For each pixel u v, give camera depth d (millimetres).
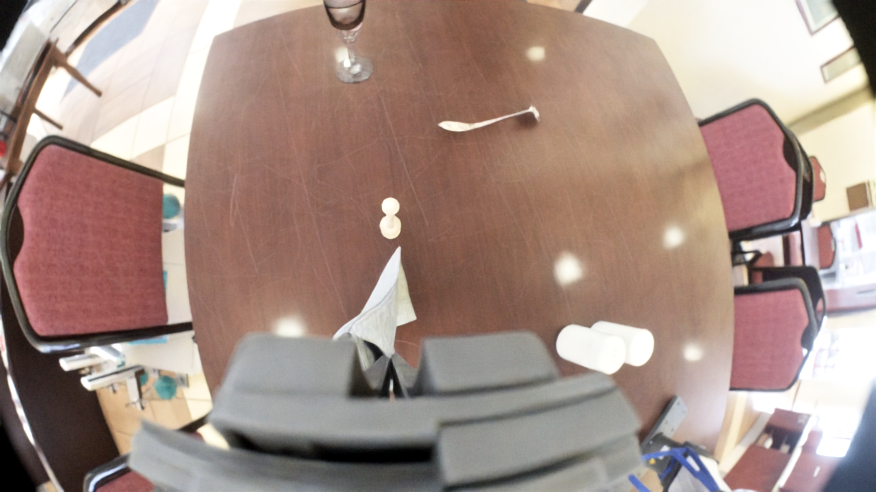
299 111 317
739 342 512
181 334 781
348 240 305
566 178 348
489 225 327
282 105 315
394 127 328
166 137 981
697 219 382
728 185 542
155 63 1006
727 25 458
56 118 789
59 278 185
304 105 318
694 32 579
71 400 456
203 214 286
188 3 1081
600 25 415
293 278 293
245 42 320
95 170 281
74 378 550
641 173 370
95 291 270
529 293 322
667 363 338
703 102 1118
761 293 454
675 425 317
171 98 1004
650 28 635
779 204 373
